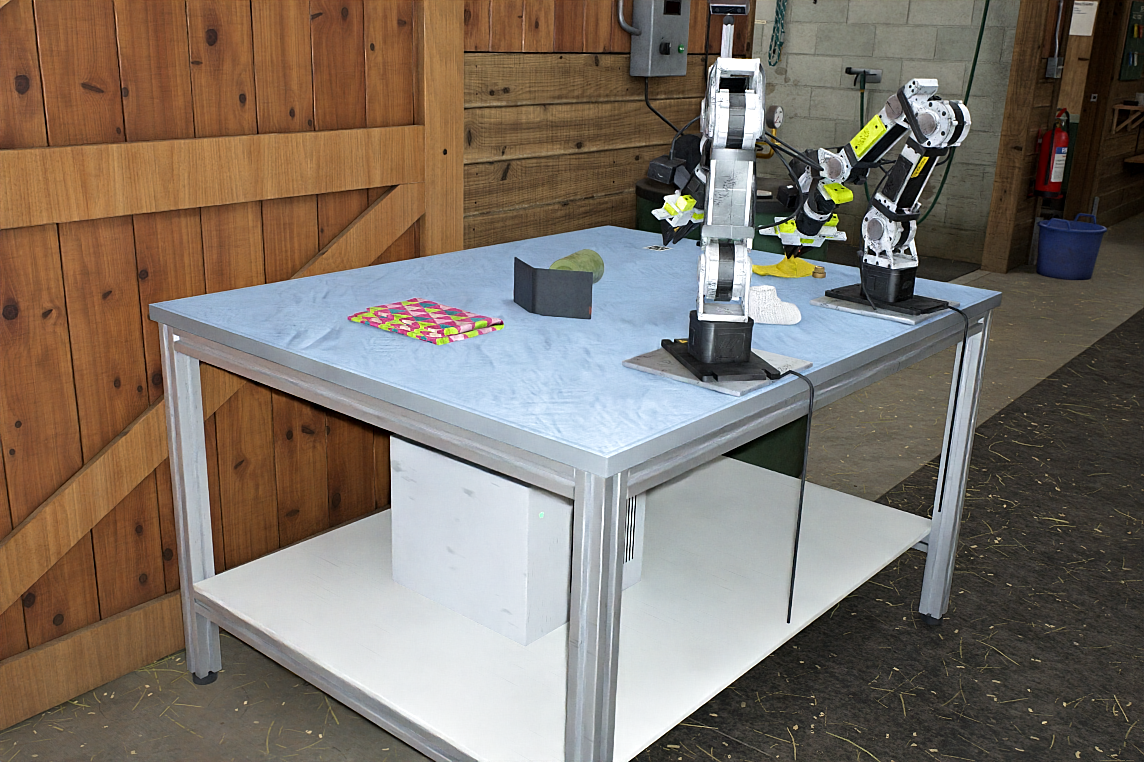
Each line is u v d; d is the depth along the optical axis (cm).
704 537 245.6
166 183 209.1
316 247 243.2
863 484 340.0
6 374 195.2
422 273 236.9
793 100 739.4
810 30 721.2
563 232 319.3
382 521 248.1
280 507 251.2
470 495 200.4
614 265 251.7
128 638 224.2
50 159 190.9
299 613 208.3
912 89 205.3
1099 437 388.2
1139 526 316.7
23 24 184.7
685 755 209.2
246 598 213.1
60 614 213.5
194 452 212.7
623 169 335.8
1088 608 269.3
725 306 176.2
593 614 146.7
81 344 205.0
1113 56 750.6
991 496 334.2
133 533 222.4
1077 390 440.6
